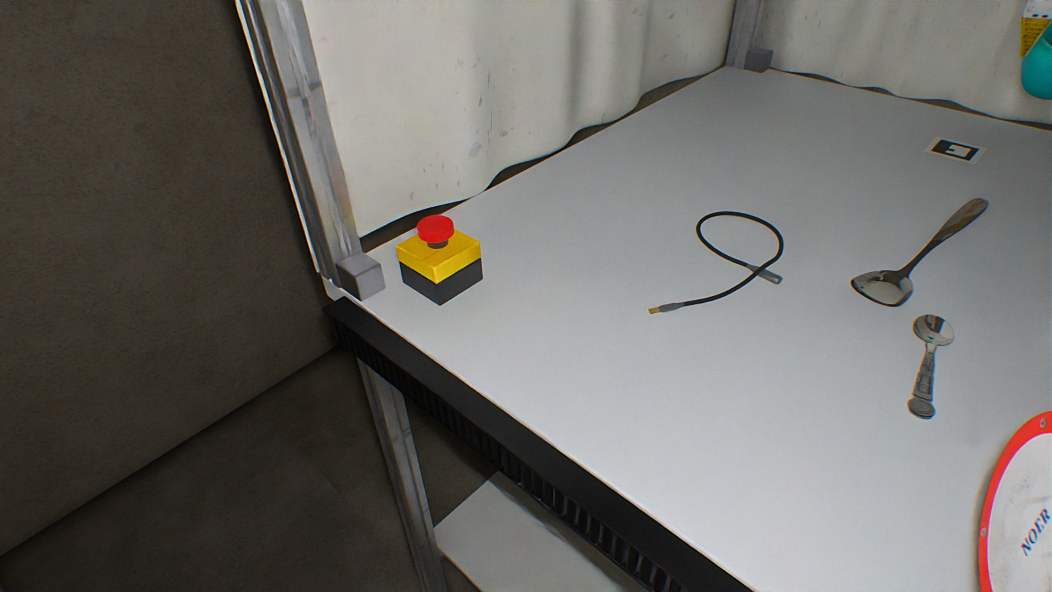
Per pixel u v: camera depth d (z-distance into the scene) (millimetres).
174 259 1408
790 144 979
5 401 1264
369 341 648
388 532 1424
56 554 1403
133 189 1282
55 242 1215
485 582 1080
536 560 1109
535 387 587
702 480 502
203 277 1478
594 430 545
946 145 961
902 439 528
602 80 1013
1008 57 996
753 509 480
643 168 929
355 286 683
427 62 745
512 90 879
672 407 563
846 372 591
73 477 1438
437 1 711
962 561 444
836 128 1021
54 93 1118
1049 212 803
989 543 326
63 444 1389
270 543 1410
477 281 714
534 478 527
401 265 701
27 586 1347
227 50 1310
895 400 562
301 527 1440
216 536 1428
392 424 882
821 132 1011
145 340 1434
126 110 1214
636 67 1057
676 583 446
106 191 1246
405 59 731
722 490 494
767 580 437
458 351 628
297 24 551
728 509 481
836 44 1167
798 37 1193
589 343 632
